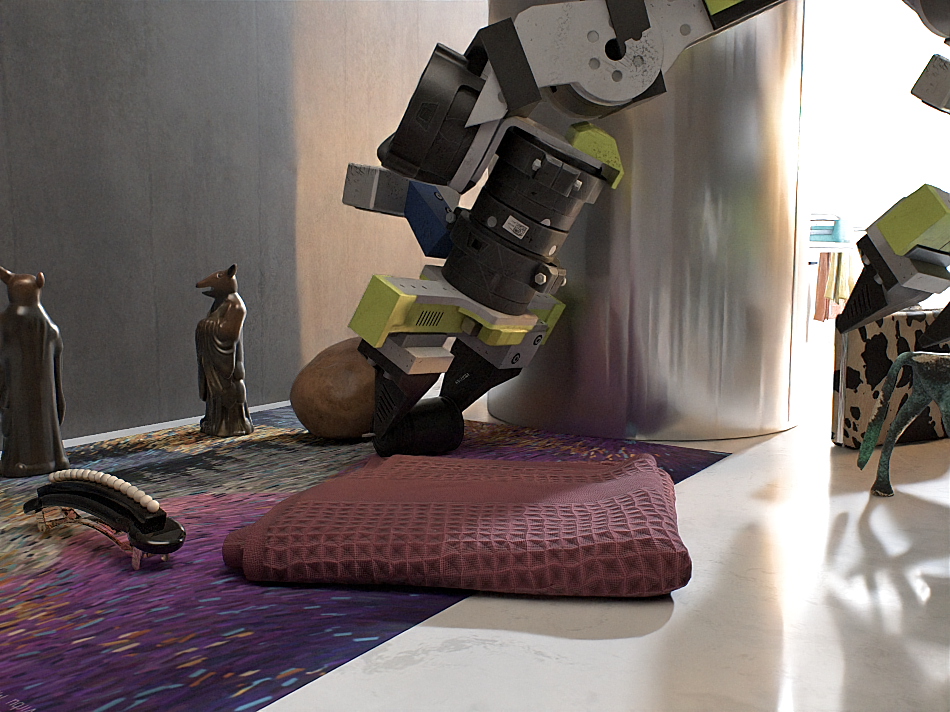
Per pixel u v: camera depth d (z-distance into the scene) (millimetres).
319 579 349
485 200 518
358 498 405
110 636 307
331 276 831
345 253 844
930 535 419
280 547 353
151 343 682
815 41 663
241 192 741
